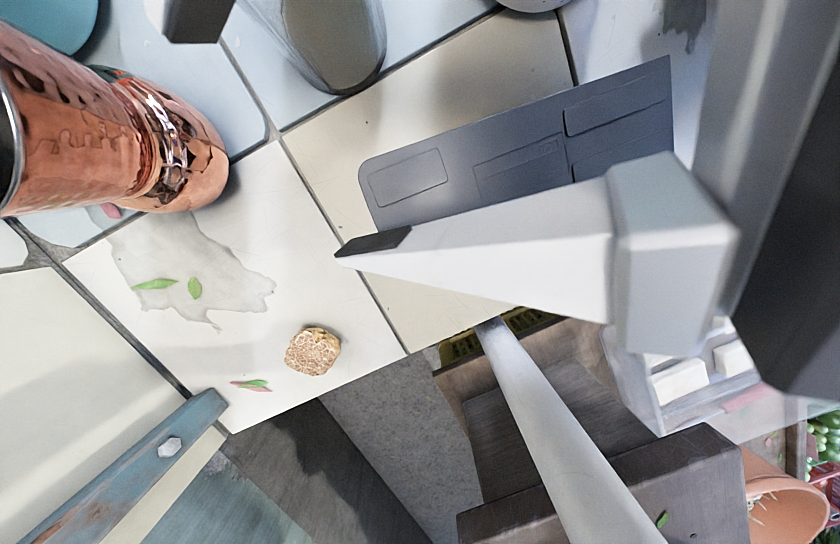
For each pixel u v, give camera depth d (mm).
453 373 404
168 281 183
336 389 1179
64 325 168
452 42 149
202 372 209
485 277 57
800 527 433
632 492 185
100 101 91
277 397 221
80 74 88
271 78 150
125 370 186
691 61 157
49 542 117
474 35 148
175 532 572
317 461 1024
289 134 159
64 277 182
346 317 200
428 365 1162
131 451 161
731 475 184
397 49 148
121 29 140
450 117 161
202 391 215
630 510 86
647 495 187
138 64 145
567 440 112
